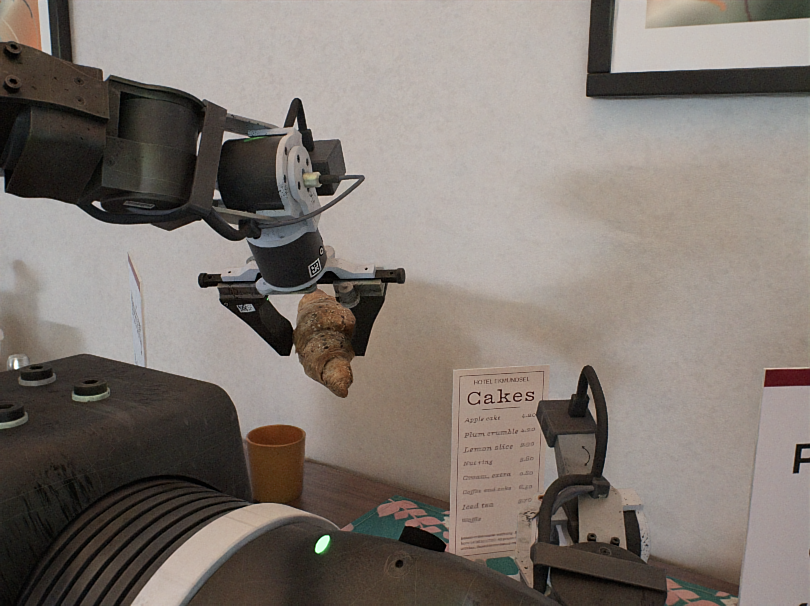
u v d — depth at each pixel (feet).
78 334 4.288
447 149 2.887
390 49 2.945
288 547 0.666
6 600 0.676
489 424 2.565
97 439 0.771
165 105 1.681
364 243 3.159
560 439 1.823
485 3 2.713
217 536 0.678
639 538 1.675
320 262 2.065
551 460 2.873
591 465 1.806
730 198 2.396
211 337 3.729
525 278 2.806
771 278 2.372
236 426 0.915
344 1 3.018
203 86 3.485
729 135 2.368
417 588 0.551
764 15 2.219
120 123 1.679
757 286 2.397
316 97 3.165
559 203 2.691
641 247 2.566
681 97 2.423
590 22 2.461
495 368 2.529
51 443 0.741
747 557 1.549
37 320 4.475
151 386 0.906
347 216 3.182
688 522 2.637
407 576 0.558
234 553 0.669
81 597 0.668
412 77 2.915
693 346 2.530
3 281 4.593
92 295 4.164
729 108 2.355
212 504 0.761
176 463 0.837
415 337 3.103
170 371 3.929
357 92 3.056
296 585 0.611
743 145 2.352
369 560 0.578
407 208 3.022
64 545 0.717
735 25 2.263
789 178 2.301
